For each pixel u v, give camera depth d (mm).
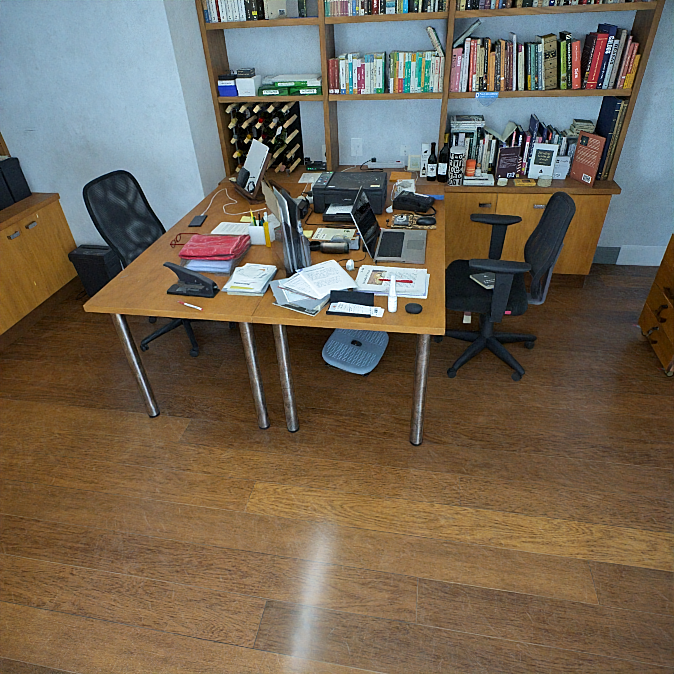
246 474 2202
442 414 2454
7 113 3098
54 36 2770
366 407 2521
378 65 2930
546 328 3022
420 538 1906
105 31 2705
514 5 2734
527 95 2873
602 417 2387
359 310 1904
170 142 3015
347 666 1555
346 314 1889
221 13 2921
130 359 2296
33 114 3070
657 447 2219
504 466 2172
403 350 2906
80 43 2767
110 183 2743
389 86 2988
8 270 3034
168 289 2110
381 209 2705
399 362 2814
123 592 1785
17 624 1709
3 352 3082
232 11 2916
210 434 2415
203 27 2963
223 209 2923
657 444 2234
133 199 2877
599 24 2820
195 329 3196
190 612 1715
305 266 2177
